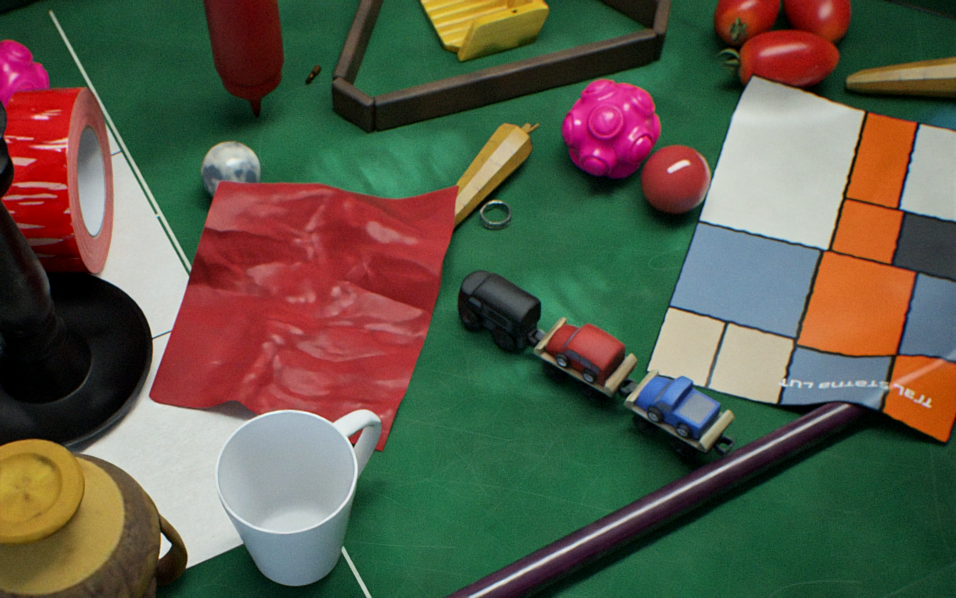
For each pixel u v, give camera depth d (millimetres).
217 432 933
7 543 728
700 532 865
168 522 839
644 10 1096
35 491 745
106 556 760
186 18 1157
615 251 990
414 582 863
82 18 1167
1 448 758
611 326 955
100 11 1170
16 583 752
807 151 1023
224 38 991
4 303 874
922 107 1039
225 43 995
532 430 915
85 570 754
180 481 915
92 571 756
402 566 869
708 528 866
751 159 1024
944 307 938
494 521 881
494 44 1096
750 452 868
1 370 961
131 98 1111
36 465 755
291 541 784
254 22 977
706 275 970
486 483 896
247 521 861
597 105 981
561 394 928
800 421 879
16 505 742
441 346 957
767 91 1035
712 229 992
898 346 916
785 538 859
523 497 889
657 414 867
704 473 862
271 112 1091
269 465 852
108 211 1023
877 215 986
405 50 1116
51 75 1133
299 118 1085
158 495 910
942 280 952
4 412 952
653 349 940
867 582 839
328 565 852
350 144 1066
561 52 1058
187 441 931
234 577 875
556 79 1071
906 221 981
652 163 975
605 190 1021
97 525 761
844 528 859
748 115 1043
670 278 973
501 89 1065
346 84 1058
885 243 972
